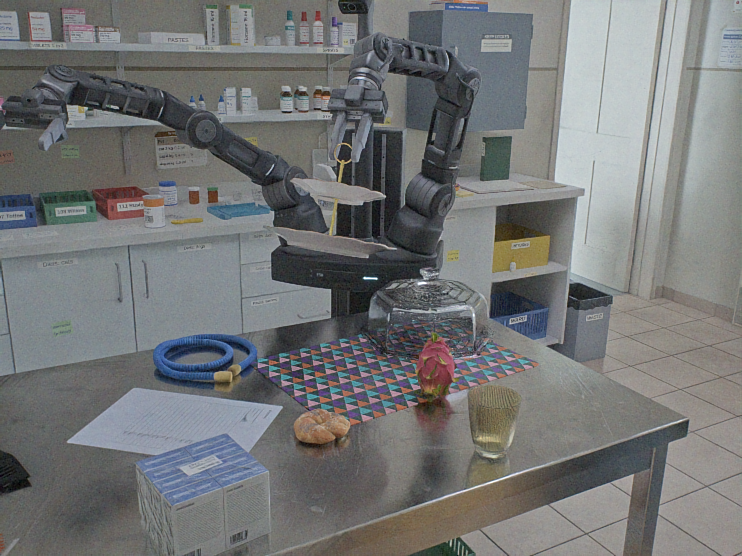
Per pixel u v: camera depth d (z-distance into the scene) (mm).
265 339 1649
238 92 3118
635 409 1356
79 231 2563
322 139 3364
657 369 3733
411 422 1294
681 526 2503
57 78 1583
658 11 4377
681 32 4312
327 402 1358
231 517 949
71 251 2480
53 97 1530
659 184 4582
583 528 2483
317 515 1034
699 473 2819
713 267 4476
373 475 1132
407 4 3391
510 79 3438
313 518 1027
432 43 3265
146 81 2928
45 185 2851
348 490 1093
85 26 2585
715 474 2815
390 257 1975
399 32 3409
